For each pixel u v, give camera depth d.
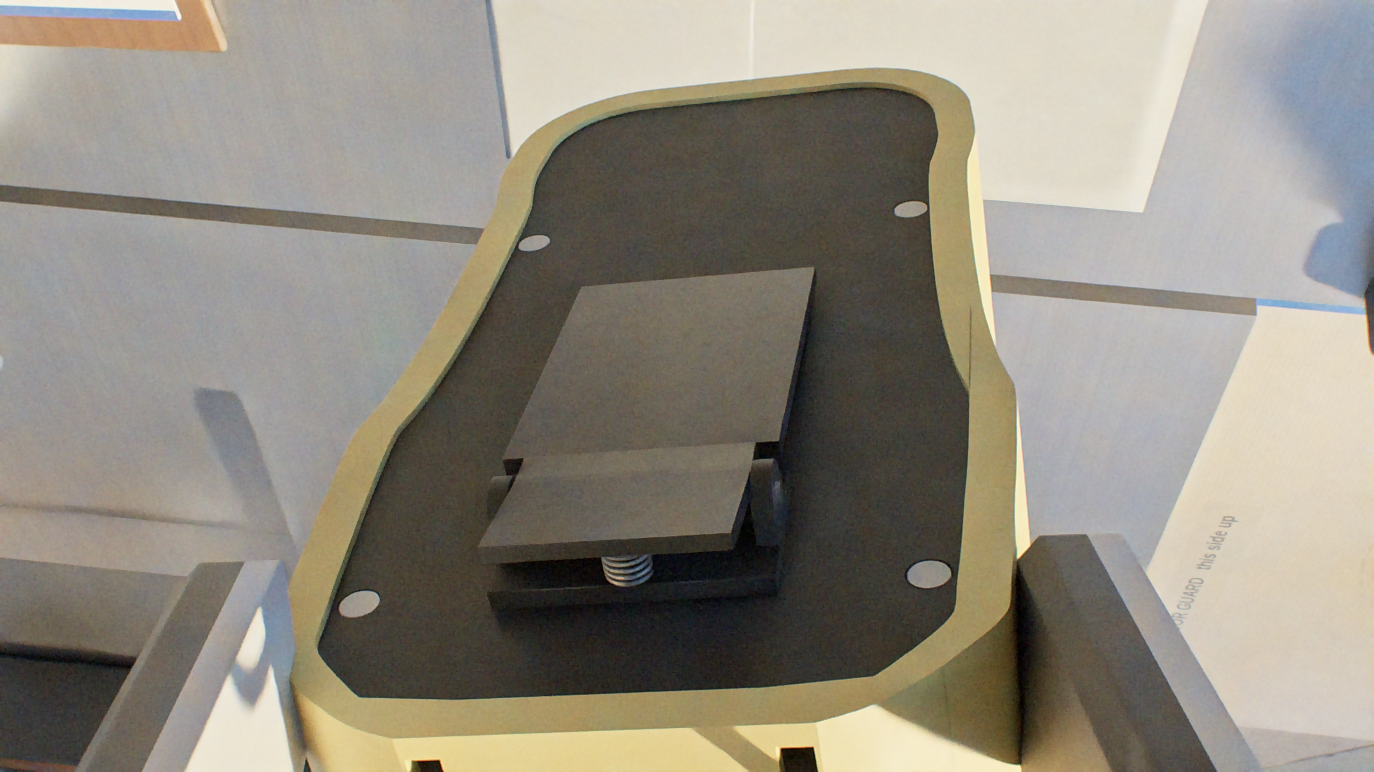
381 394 0.695
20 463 0.829
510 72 0.539
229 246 0.627
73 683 0.935
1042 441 0.668
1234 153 0.531
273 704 0.164
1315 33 0.490
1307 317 2.026
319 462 0.743
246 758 0.153
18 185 0.613
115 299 0.662
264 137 0.577
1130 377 0.629
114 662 0.940
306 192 0.597
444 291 0.634
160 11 0.527
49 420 0.793
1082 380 0.633
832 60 0.519
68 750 0.917
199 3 0.525
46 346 0.694
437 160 0.576
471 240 0.611
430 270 0.625
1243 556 2.468
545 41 0.526
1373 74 0.500
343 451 0.734
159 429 0.789
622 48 0.524
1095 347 0.617
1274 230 0.557
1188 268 0.577
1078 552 0.165
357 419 0.712
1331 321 2.026
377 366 0.679
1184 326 0.601
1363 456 2.238
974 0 0.494
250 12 0.531
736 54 0.521
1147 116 0.522
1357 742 2.910
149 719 0.142
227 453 0.799
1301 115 0.516
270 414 0.717
